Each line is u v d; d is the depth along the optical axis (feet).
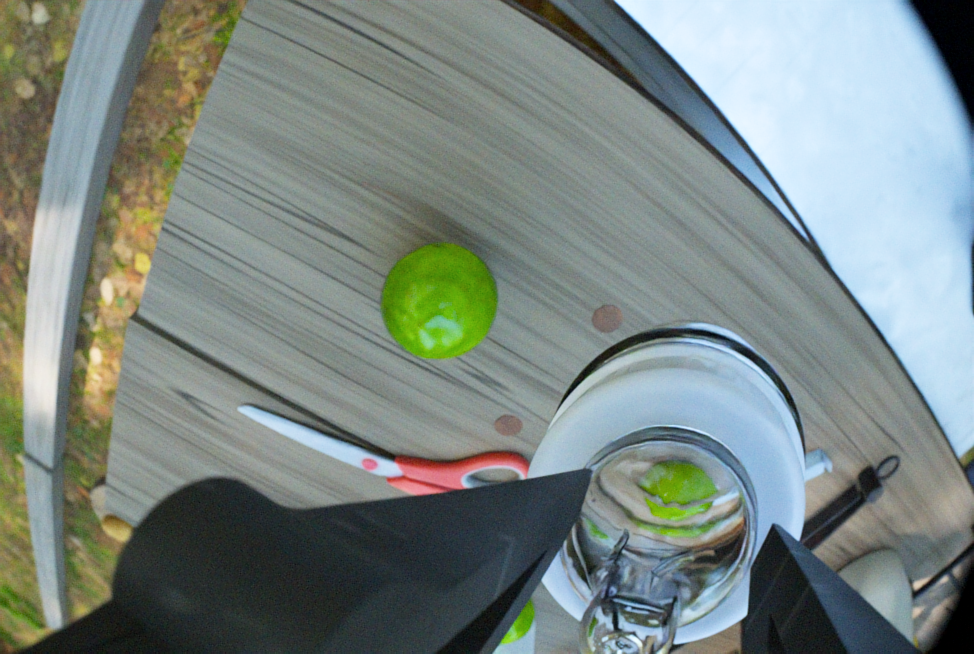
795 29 0.819
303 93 0.829
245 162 0.916
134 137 3.623
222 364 1.219
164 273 1.082
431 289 0.792
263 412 1.232
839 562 1.241
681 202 0.807
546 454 0.374
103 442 5.790
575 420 0.360
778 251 0.805
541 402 1.092
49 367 4.822
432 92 0.795
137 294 4.451
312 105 0.839
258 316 1.100
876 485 0.961
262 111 0.857
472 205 0.890
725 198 0.782
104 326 4.746
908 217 0.951
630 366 0.377
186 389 1.261
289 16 0.757
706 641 1.574
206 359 1.206
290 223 0.970
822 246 1.084
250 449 1.337
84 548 7.664
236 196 0.957
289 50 0.790
